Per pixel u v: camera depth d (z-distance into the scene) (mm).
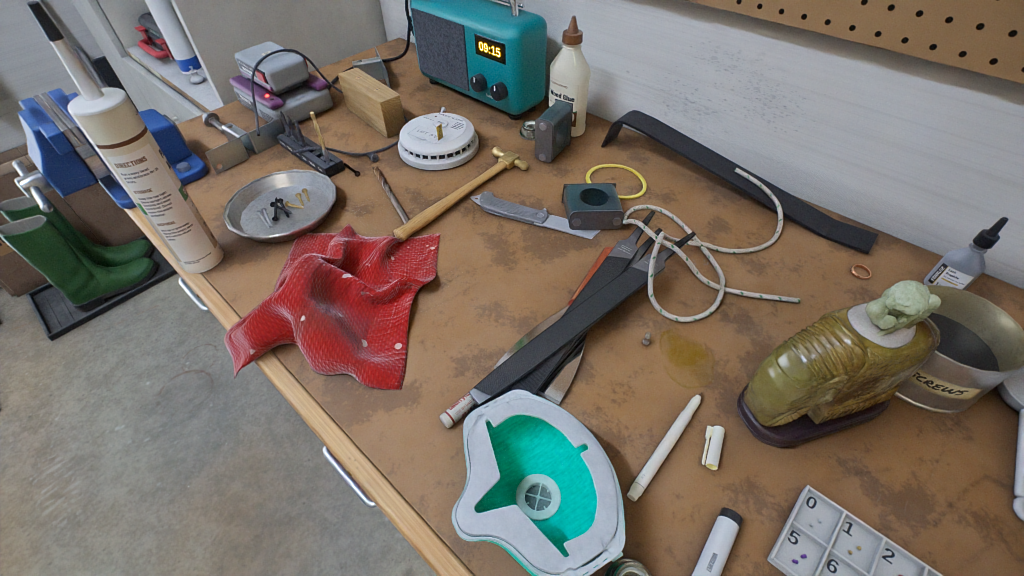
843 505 403
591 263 600
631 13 700
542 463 420
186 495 1306
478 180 701
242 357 521
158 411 1479
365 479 427
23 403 1507
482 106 873
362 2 1050
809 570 369
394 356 510
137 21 1266
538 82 805
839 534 385
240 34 908
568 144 778
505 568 378
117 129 466
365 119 838
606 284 526
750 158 698
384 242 603
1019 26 433
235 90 867
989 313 458
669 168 732
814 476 419
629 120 722
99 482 1334
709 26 637
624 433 450
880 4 491
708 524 396
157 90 1196
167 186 526
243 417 1459
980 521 391
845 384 379
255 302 569
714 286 559
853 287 564
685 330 528
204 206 695
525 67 763
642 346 515
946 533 386
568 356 501
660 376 490
